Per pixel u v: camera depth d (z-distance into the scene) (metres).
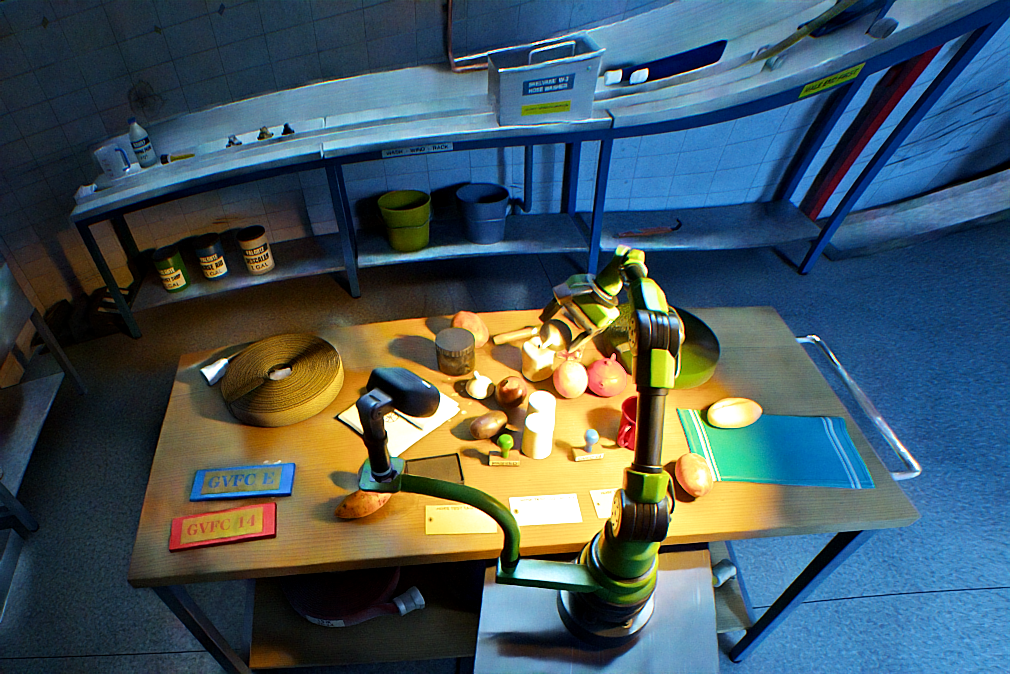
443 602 1.700
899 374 1.985
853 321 2.175
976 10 1.728
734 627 1.473
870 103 2.224
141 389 2.756
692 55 1.937
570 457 1.111
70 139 2.383
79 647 2.082
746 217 2.420
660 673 0.944
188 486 1.260
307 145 2.149
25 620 2.196
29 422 2.550
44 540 2.386
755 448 1.036
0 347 2.151
